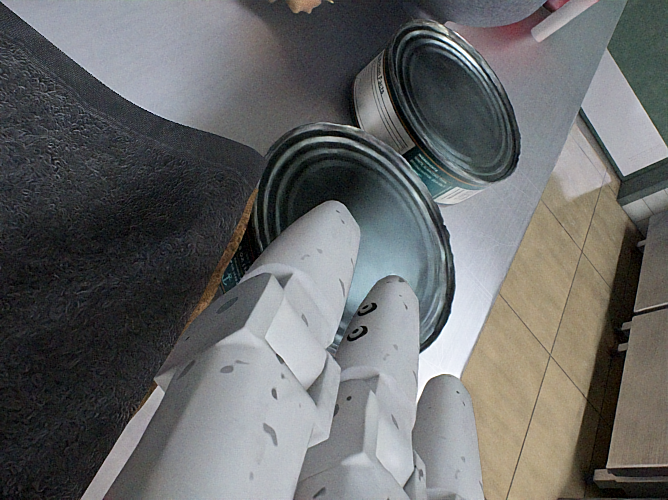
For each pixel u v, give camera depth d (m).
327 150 0.185
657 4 2.314
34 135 0.141
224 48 0.215
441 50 0.256
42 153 0.141
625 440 1.569
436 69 0.249
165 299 0.136
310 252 0.070
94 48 0.180
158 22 0.200
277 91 0.224
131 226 0.142
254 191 0.151
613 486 1.621
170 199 0.145
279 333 0.056
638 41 2.412
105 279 0.136
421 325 0.183
